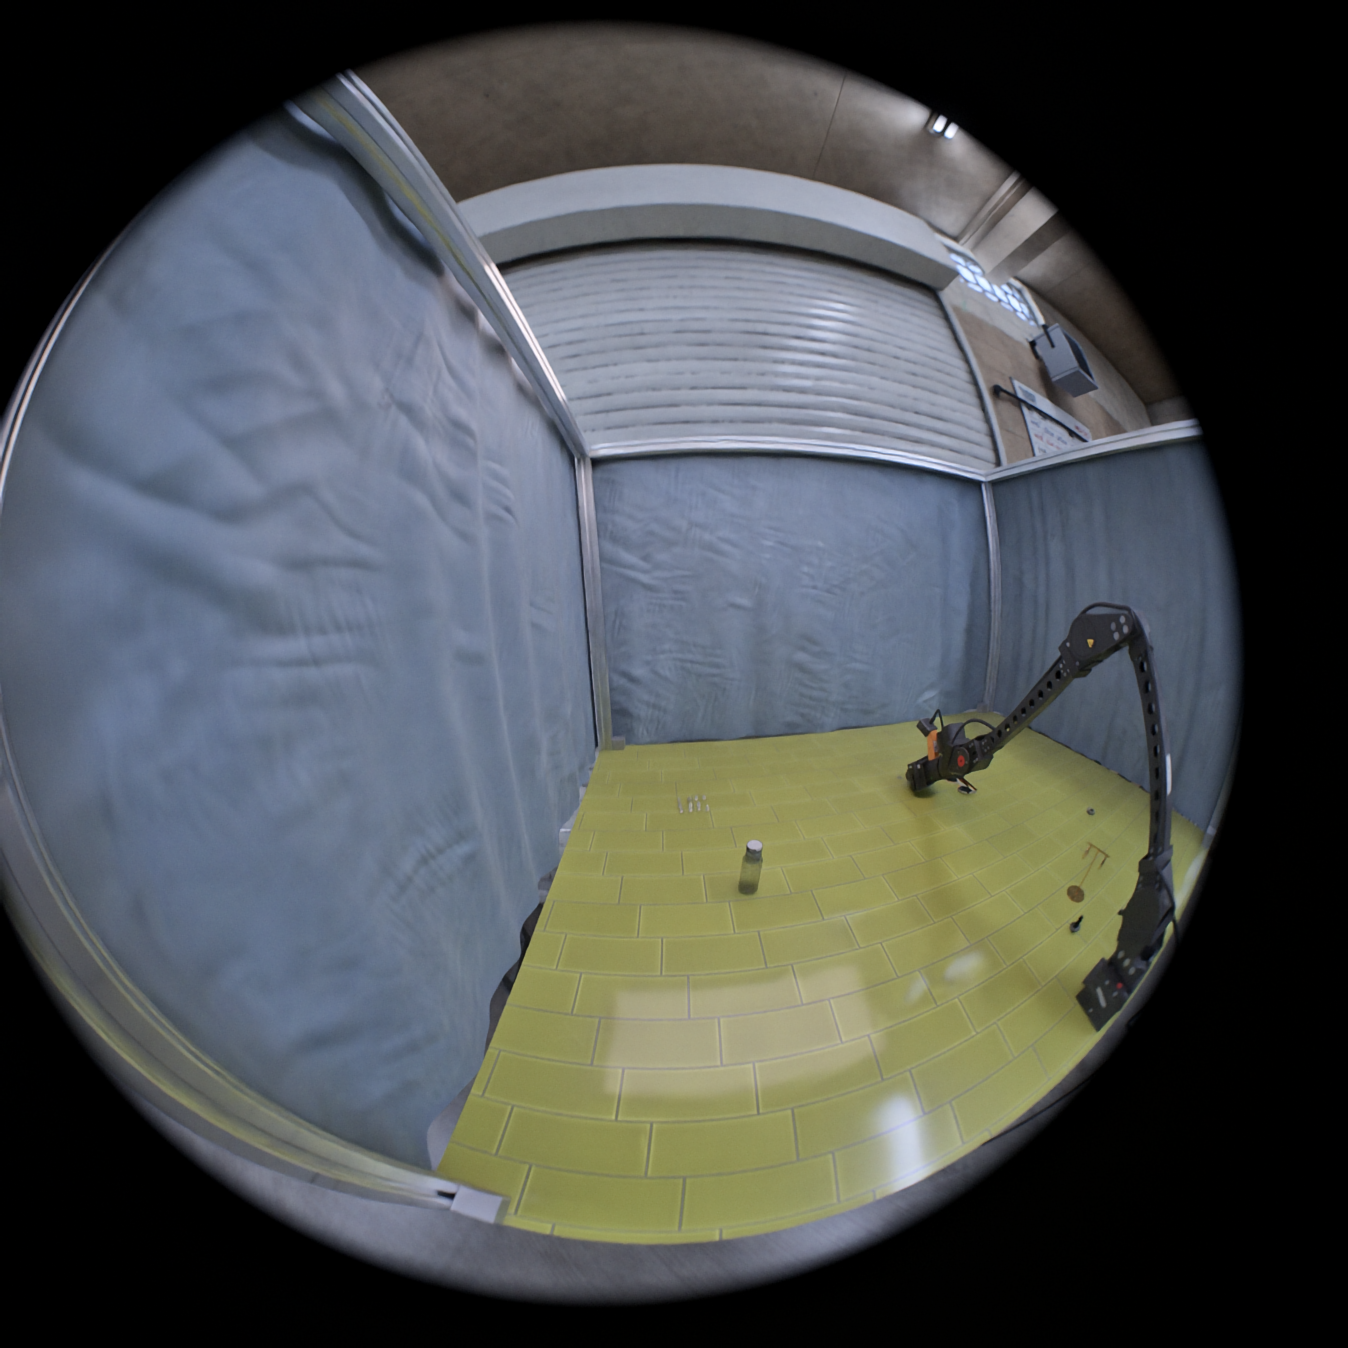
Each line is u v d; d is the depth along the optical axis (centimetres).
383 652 27.2
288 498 15.8
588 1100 20.3
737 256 91.0
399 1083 14.6
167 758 8.7
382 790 25.2
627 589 113.1
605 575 113.8
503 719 50.0
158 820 7.5
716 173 56.3
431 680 32.8
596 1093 21.2
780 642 110.2
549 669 73.3
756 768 95.3
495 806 46.0
